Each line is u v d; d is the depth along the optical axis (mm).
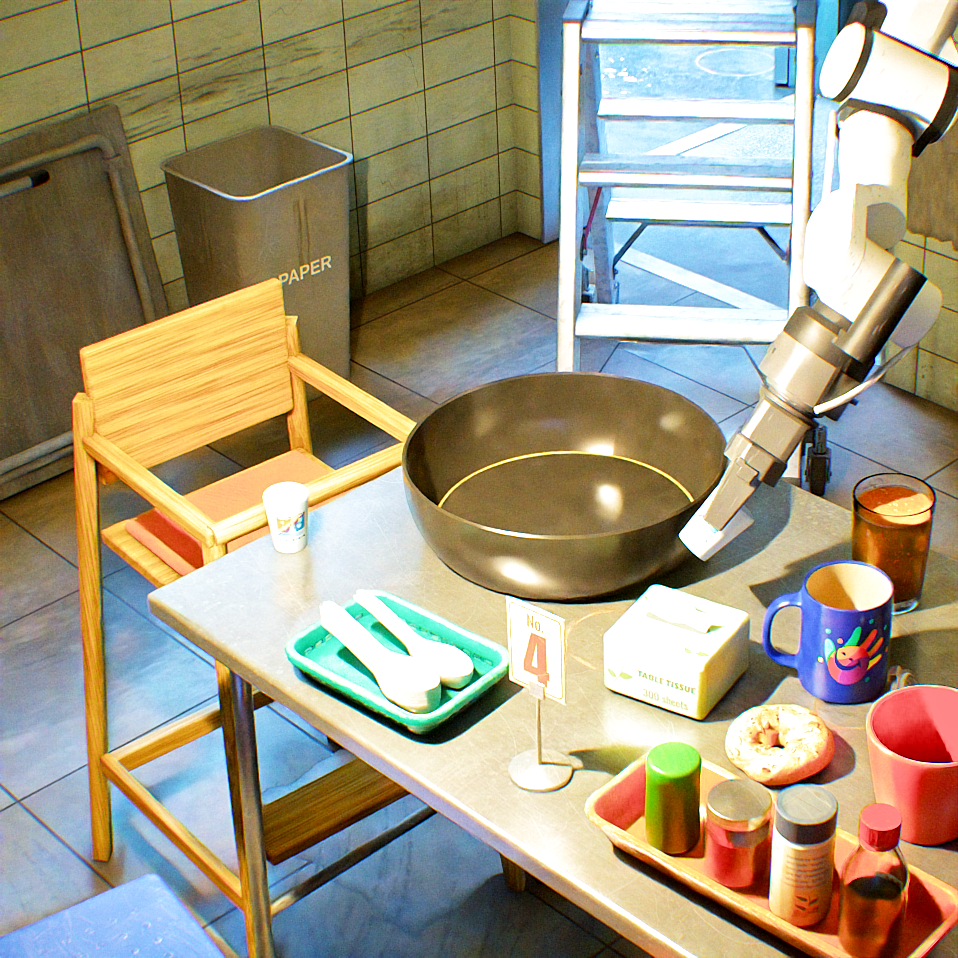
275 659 1865
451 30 4093
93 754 2600
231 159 3766
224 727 2245
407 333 4039
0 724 2976
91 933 1928
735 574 1956
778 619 1887
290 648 1827
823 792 1501
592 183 3361
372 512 2082
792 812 1483
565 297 3376
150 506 3503
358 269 4155
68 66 3487
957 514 3375
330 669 1844
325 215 3637
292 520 1996
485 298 4163
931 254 3580
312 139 3722
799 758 1668
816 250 1791
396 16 3977
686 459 2094
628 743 1738
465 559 1920
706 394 3772
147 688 3043
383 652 1800
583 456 2153
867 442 3595
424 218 4235
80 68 3506
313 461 2510
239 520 2165
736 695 1790
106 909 1957
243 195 3814
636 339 3398
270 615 1927
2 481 3495
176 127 3701
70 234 3538
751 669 1822
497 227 4399
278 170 3826
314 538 2043
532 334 4013
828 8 4989
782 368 1784
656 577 1934
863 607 1802
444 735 1758
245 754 2083
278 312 2452
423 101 4112
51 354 3550
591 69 3497
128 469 2269
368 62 3970
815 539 2003
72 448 3579
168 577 2321
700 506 1914
